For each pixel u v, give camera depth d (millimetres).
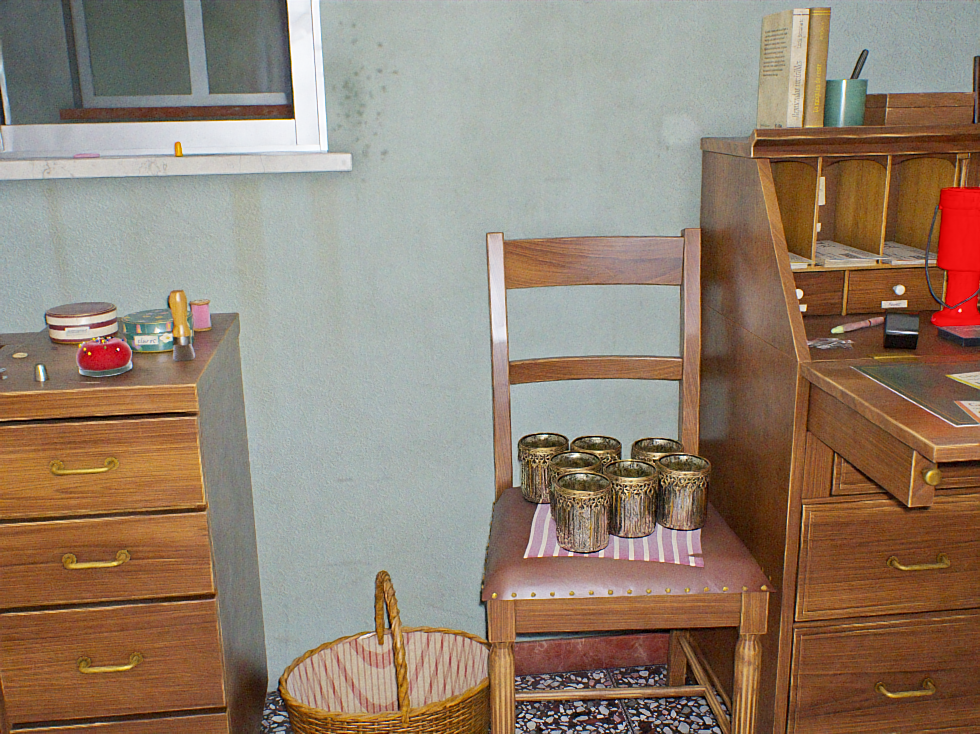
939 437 1115
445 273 1816
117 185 1711
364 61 1703
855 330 1598
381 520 1929
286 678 1731
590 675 2034
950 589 1562
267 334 1808
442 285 1821
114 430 1310
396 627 1632
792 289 1472
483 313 1844
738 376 1672
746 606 1471
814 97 1595
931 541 1535
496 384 1759
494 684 1501
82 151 1774
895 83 1818
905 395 1265
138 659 1393
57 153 1771
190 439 1325
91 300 1757
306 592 1951
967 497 1522
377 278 1804
